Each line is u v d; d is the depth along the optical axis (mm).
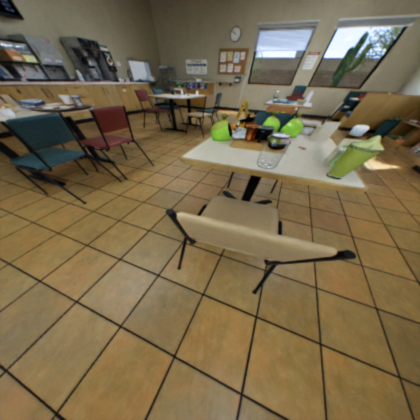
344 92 4419
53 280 848
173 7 4229
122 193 1498
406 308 798
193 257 985
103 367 602
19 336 665
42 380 572
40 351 631
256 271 927
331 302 808
